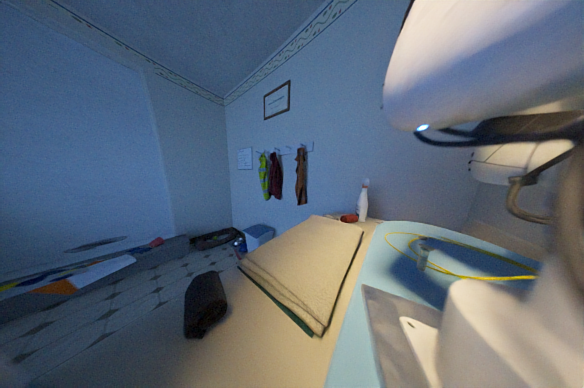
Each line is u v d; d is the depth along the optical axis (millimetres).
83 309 1132
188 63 1542
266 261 319
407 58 93
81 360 192
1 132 1165
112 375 177
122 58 1401
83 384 174
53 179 1288
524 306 88
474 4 73
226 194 2342
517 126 163
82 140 1346
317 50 1046
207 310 197
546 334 77
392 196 848
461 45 75
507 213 485
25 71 1196
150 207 1708
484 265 284
